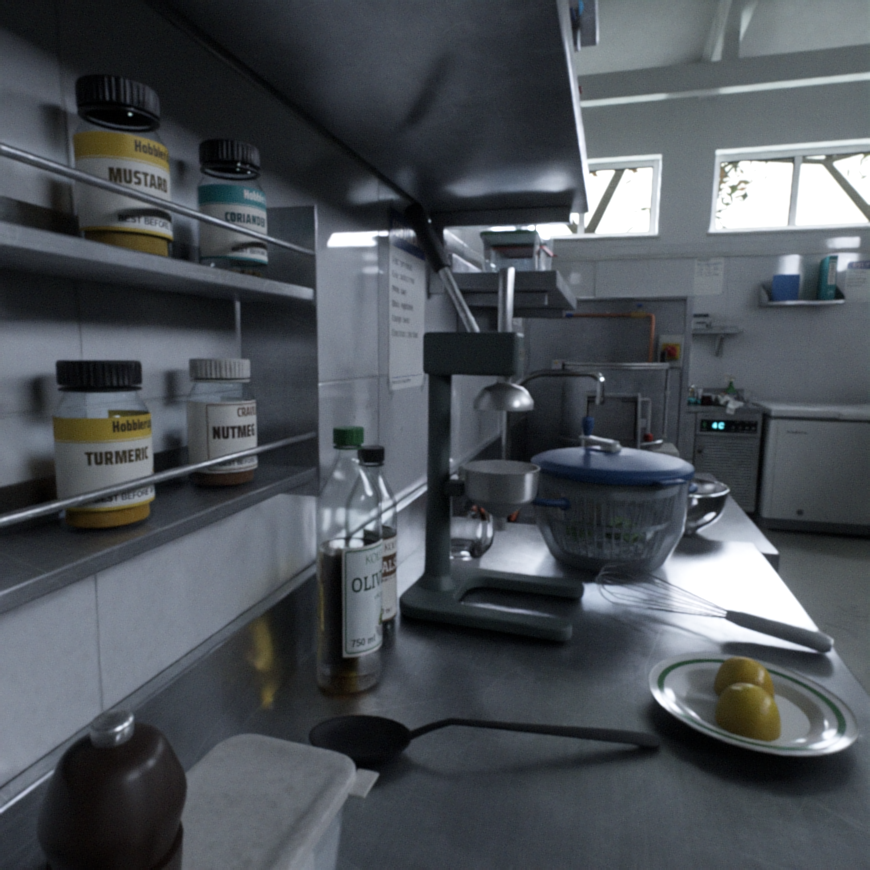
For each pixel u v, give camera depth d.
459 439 1.625
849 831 0.511
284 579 0.753
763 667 0.687
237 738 0.485
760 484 4.659
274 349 0.624
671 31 4.363
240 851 0.381
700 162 5.067
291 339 0.618
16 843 0.394
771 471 4.493
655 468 1.049
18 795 0.395
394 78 0.643
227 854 0.379
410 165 0.942
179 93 0.537
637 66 4.795
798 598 3.348
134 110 0.400
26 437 0.410
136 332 0.500
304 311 0.611
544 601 0.961
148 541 0.400
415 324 1.205
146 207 0.406
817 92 4.810
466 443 1.709
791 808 0.535
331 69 0.625
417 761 0.586
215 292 0.521
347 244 0.885
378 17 0.527
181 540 0.565
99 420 0.387
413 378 1.209
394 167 0.953
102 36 0.457
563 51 0.583
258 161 0.533
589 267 5.377
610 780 0.564
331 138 0.821
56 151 0.423
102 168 0.393
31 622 0.421
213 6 0.515
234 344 0.630
